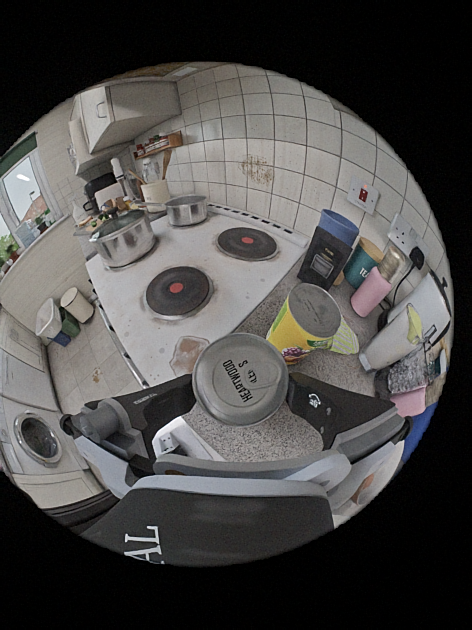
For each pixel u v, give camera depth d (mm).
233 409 97
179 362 252
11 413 297
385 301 234
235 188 471
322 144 131
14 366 580
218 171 452
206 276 345
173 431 499
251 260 370
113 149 482
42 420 556
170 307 307
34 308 1036
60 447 517
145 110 175
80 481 383
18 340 779
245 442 158
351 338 206
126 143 498
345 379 174
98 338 1332
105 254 365
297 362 210
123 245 356
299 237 395
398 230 103
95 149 372
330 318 137
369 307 198
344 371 182
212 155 400
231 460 146
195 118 262
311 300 152
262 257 370
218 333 274
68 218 897
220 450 156
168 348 268
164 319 299
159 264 401
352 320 230
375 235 194
